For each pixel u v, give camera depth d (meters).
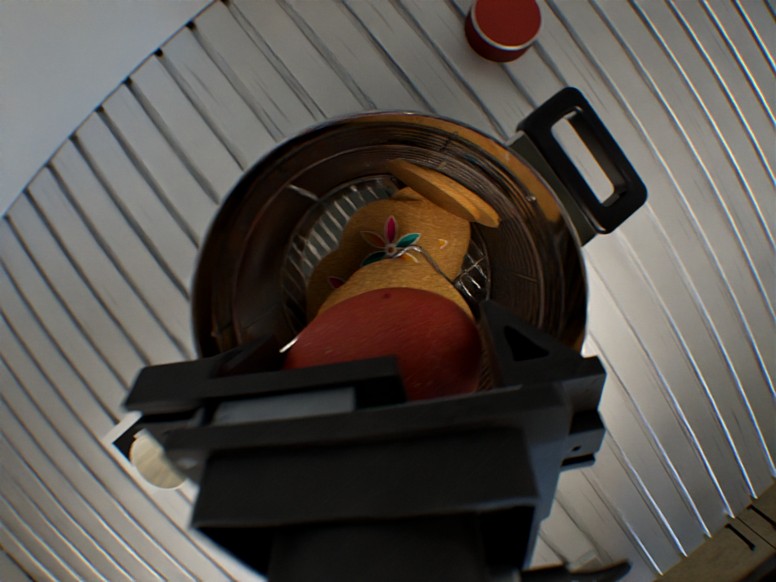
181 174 0.419
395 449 0.094
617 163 0.236
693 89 0.418
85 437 0.461
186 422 0.121
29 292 0.432
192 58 0.401
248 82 0.407
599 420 0.130
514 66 0.411
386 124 0.250
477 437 0.092
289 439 0.097
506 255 0.365
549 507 0.125
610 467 0.482
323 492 0.089
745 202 0.438
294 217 0.397
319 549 0.082
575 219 0.241
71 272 0.431
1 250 0.424
